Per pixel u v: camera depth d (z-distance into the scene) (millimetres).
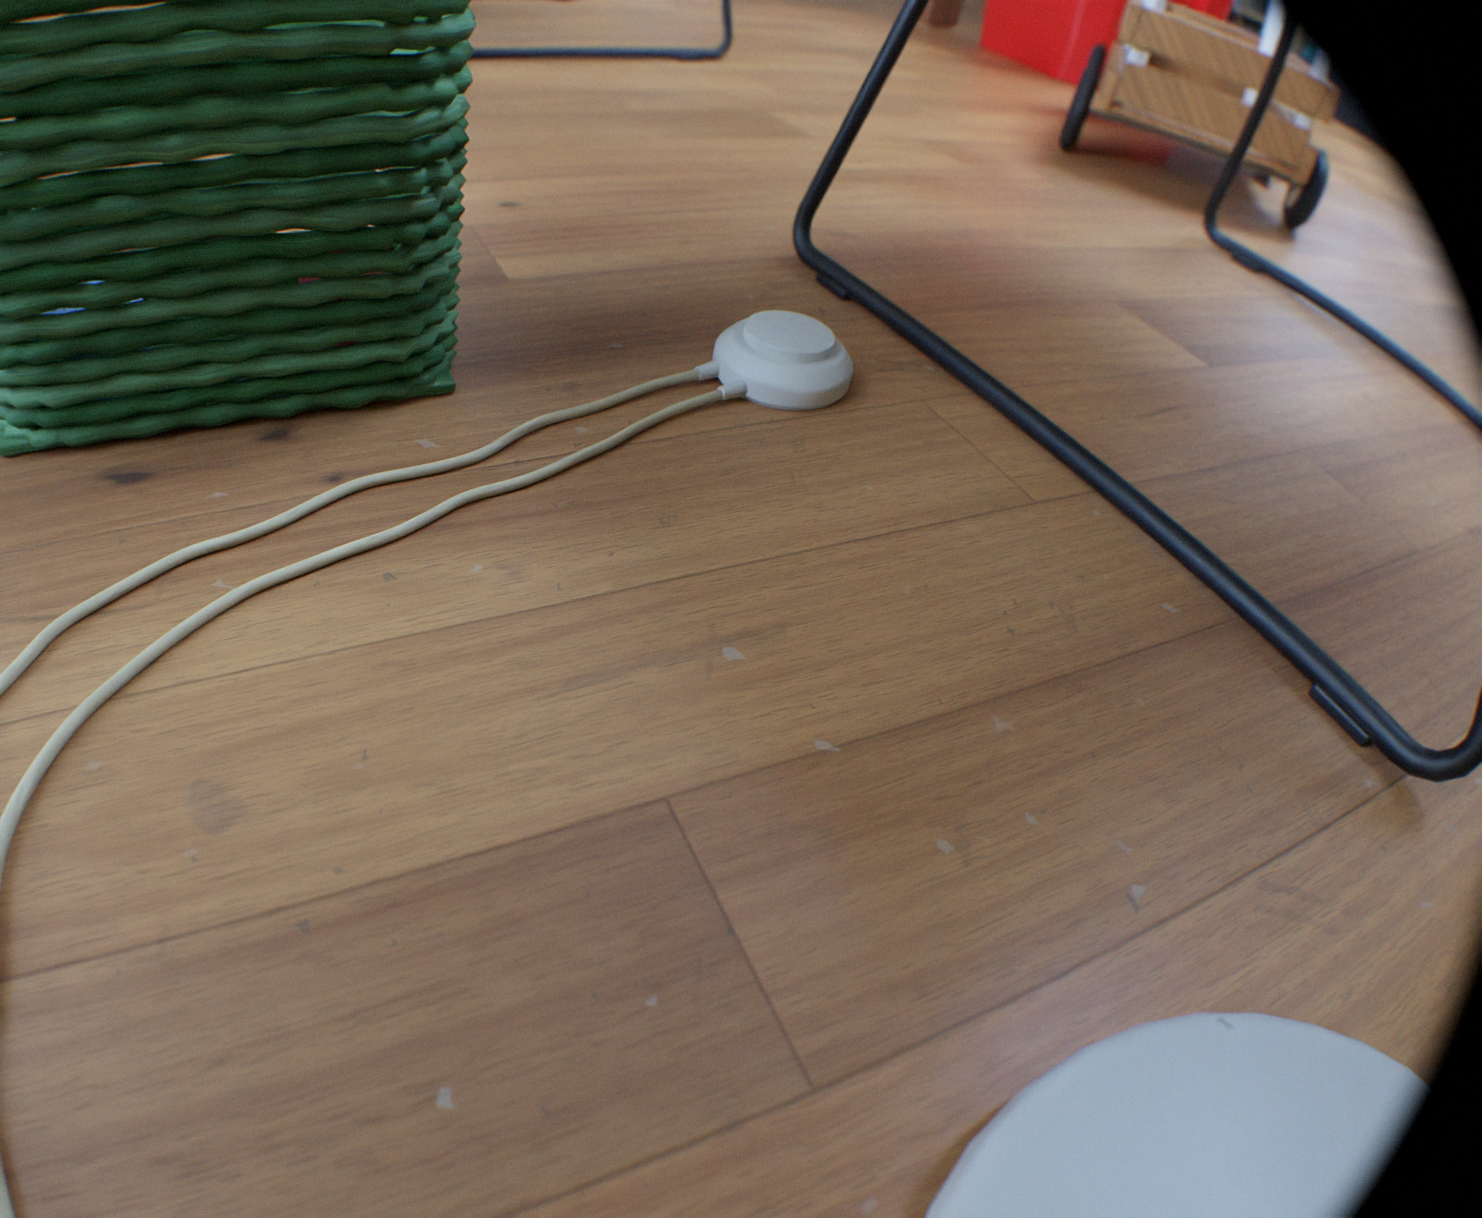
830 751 289
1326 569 385
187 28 270
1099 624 343
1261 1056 199
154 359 357
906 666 319
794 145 794
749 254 585
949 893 254
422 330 400
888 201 697
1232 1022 207
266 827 255
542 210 618
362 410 416
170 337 353
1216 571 354
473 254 554
